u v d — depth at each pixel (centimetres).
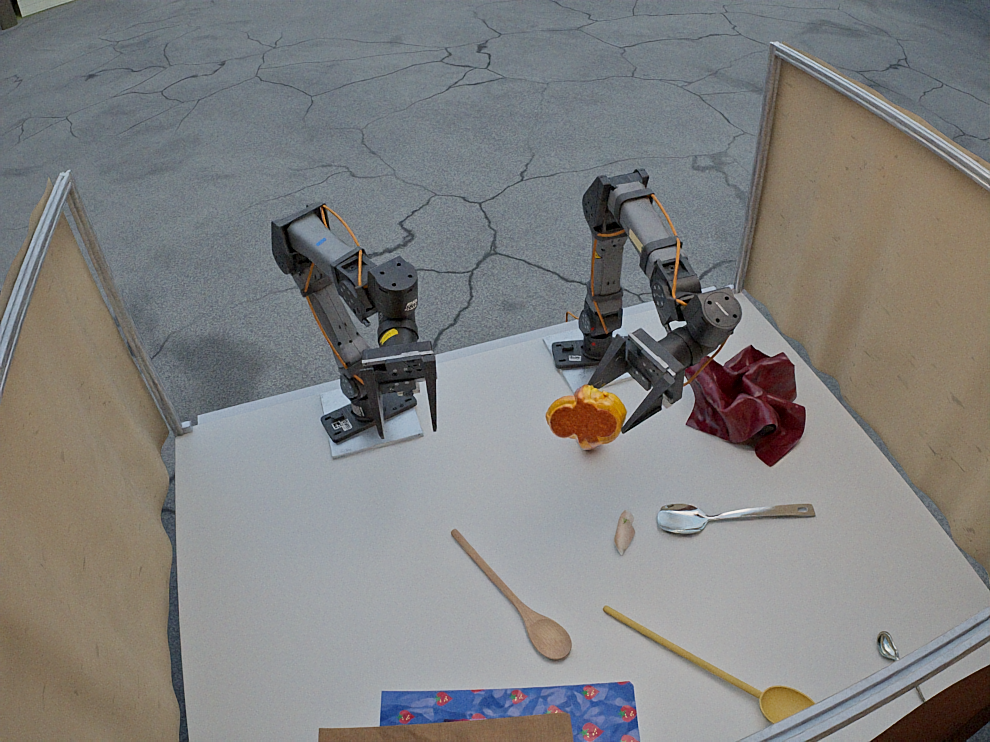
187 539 123.6
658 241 110.0
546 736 95.8
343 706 100.4
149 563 108.8
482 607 112.2
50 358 90.7
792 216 143.8
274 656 106.6
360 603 113.5
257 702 100.8
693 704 97.8
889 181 113.1
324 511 127.5
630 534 119.7
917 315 114.5
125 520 102.6
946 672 95.8
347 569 118.4
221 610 112.8
